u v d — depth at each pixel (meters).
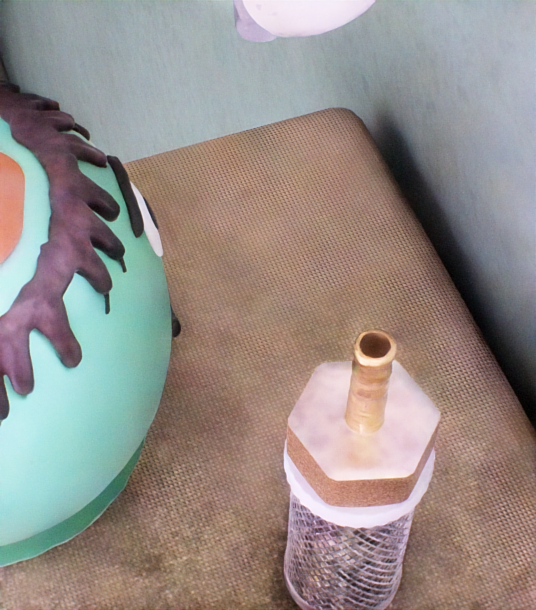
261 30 0.116
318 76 0.412
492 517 0.291
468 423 0.305
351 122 0.357
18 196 0.238
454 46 0.309
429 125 0.337
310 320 0.320
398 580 0.277
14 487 0.243
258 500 0.293
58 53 0.977
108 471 0.260
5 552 0.279
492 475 0.297
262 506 0.292
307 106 0.431
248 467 0.297
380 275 0.328
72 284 0.235
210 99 0.557
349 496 0.230
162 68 0.633
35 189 0.239
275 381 0.310
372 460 0.228
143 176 0.344
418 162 0.352
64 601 0.278
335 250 0.332
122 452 0.260
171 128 0.653
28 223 0.235
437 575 0.283
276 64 0.451
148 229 0.260
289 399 0.308
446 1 0.305
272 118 0.475
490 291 0.330
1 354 0.226
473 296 0.342
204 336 0.317
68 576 0.282
